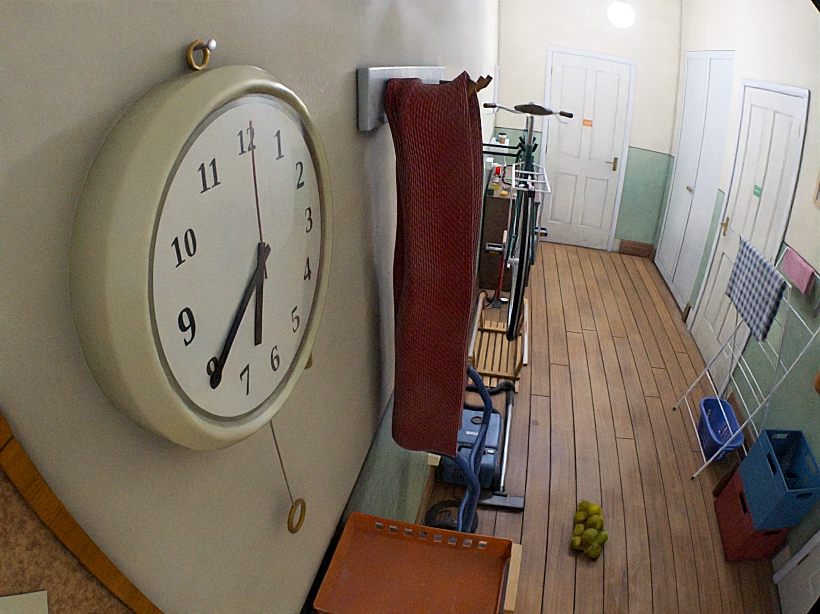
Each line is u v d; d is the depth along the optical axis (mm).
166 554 246
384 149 648
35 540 131
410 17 675
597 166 4298
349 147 507
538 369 2939
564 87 3991
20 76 114
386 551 649
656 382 2761
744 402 2197
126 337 171
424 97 518
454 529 1719
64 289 166
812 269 1535
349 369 625
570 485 2090
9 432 121
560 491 2063
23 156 129
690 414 2297
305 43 352
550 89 4035
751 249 1734
